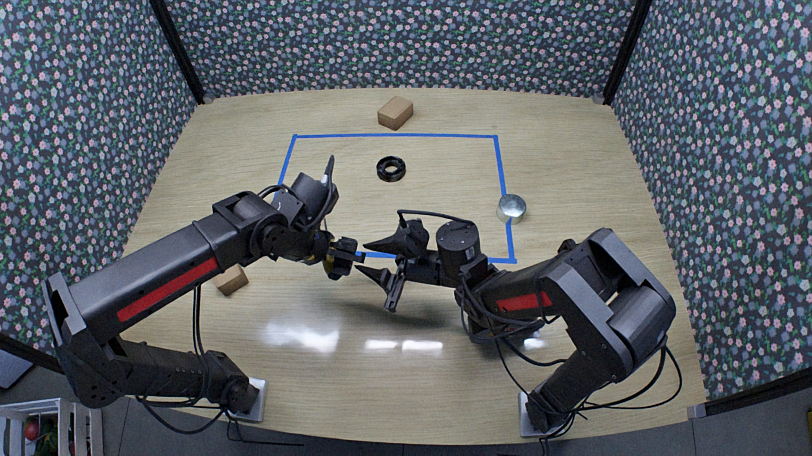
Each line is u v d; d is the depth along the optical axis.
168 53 0.921
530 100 1.054
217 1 0.839
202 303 0.730
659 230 0.786
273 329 0.697
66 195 0.613
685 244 0.692
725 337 0.536
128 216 0.828
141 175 0.873
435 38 0.947
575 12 0.828
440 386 0.629
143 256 0.316
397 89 1.095
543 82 1.037
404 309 0.714
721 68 0.532
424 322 0.698
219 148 0.992
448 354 0.661
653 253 0.752
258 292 0.742
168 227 0.845
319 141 0.981
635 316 0.268
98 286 0.273
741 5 0.438
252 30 0.927
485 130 0.981
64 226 0.610
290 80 1.083
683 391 0.576
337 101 1.075
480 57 0.988
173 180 0.935
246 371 0.650
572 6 0.815
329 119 1.030
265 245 0.408
